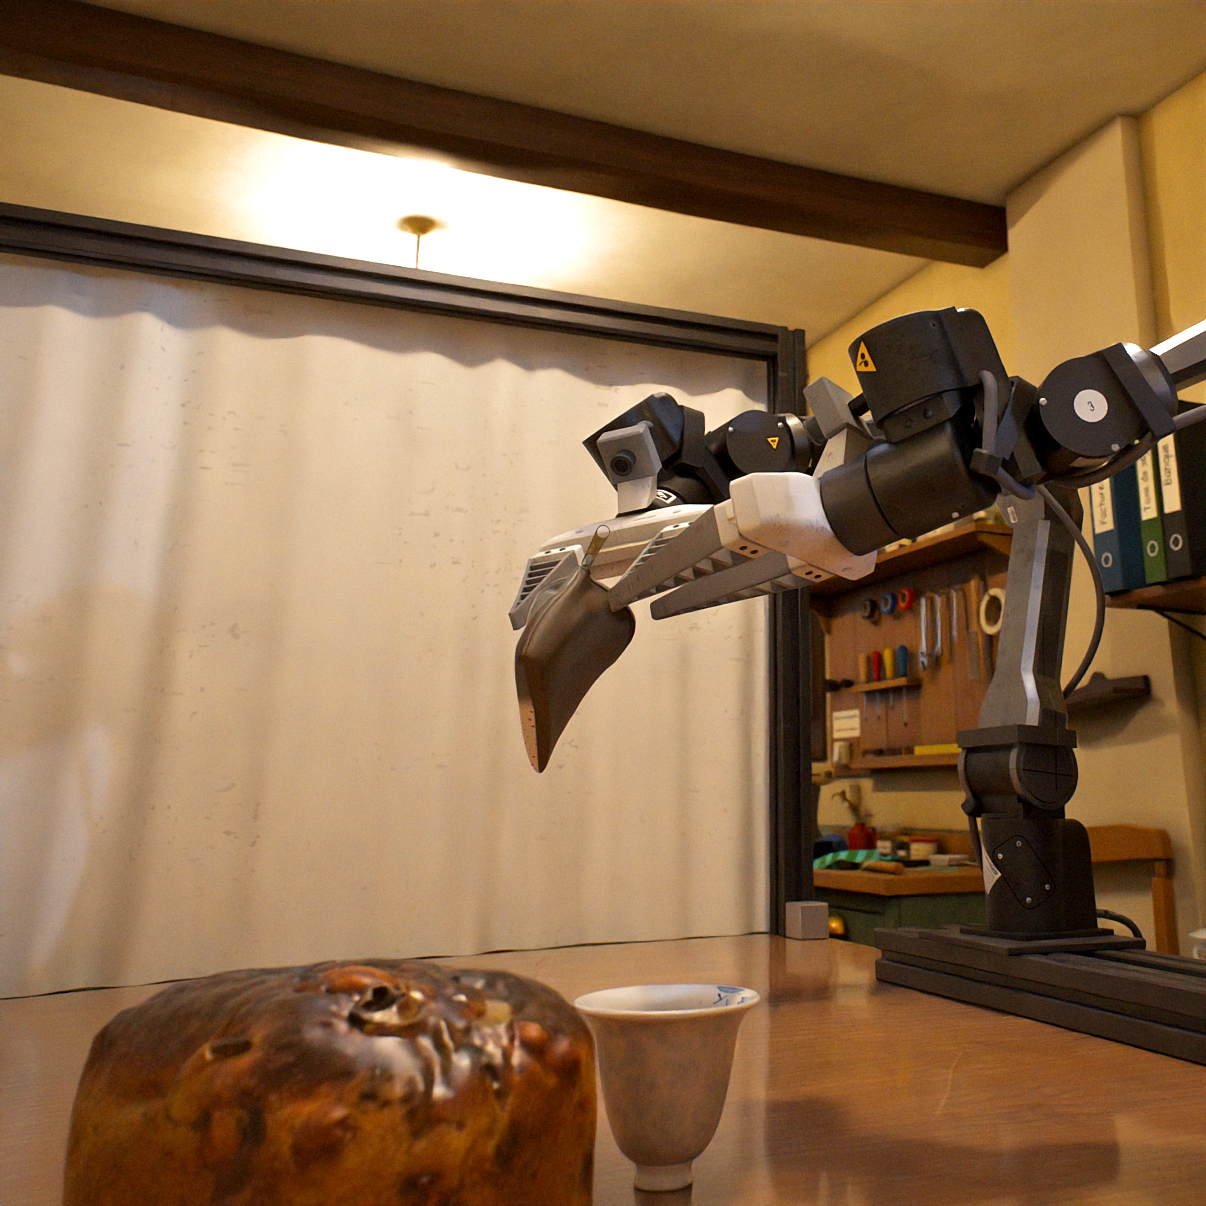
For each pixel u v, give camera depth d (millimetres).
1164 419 669
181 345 1422
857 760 3635
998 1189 538
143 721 1313
